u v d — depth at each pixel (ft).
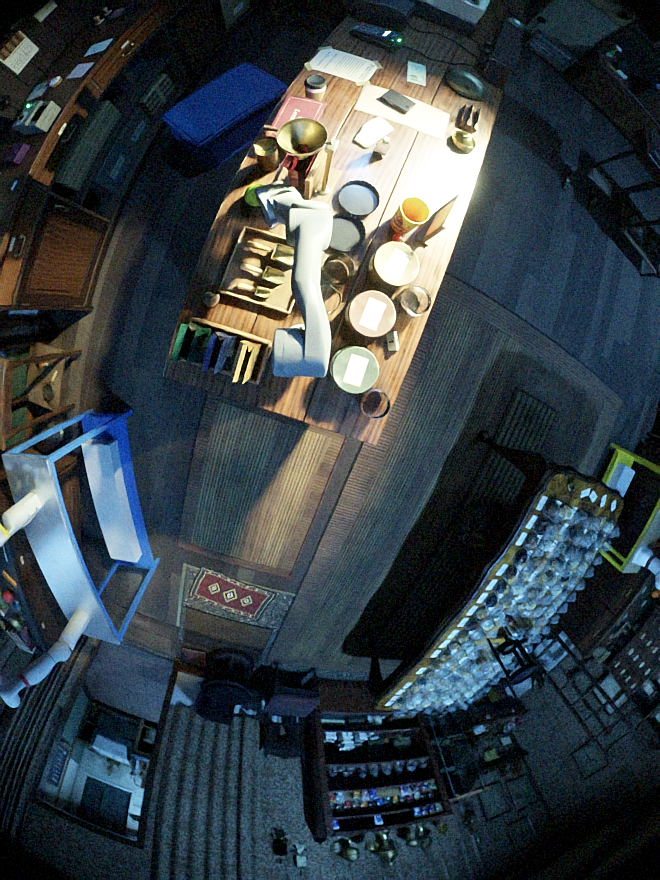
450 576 7.872
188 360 2.288
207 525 6.666
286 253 2.535
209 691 6.815
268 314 2.718
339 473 6.587
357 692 8.784
